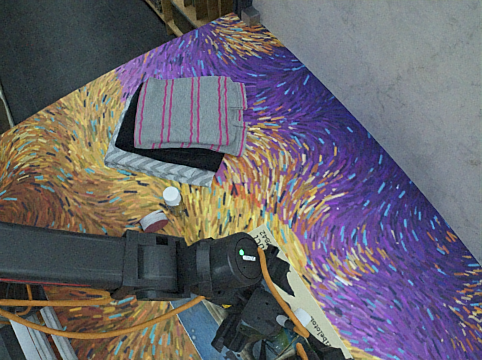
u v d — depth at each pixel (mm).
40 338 591
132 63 882
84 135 794
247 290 461
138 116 764
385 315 632
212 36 919
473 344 600
